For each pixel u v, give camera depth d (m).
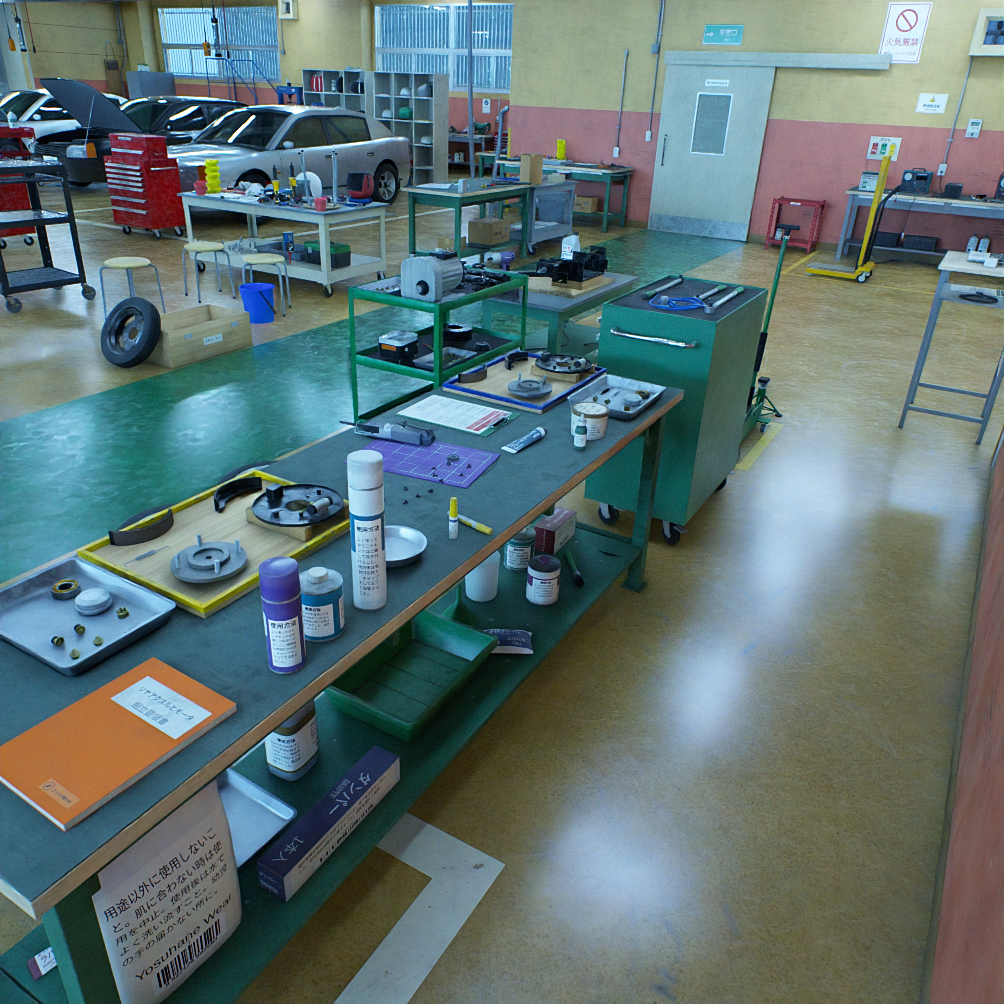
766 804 2.234
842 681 2.722
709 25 10.288
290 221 11.083
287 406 4.809
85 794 1.142
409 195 8.187
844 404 5.222
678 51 10.517
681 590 3.185
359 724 2.179
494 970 1.785
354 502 1.485
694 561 3.387
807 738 2.472
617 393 2.768
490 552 1.864
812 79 9.941
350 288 3.832
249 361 5.544
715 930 1.890
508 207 12.104
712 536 3.586
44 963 1.556
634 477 3.416
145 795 1.162
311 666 1.432
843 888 2.005
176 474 3.935
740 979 1.788
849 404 5.226
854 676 2.748
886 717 2.570
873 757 2.410
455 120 18.515
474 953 1.818
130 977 1.423
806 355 6.196
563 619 2.648
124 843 1.117
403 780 2.010
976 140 9.338
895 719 2.563
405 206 12.887
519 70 11.756
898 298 8.149
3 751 1.208
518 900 1.941
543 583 2.676
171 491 3.772
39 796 1.136
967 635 2.986
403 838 2.085
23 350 5.576
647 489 2.983
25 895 1.014
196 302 6.935
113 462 4.029
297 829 1.775
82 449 4.153
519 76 11.788
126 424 4.470
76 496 3.692
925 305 7.909
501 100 17.782
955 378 5.815
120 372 5.244
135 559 1.693
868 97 9.717
